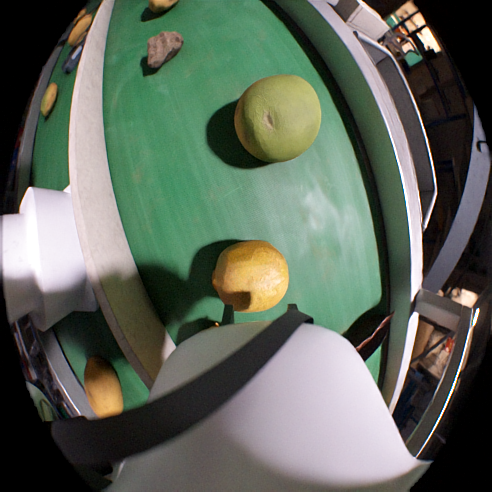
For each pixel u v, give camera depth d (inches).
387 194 5.57
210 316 5.41
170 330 5.19
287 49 4.97
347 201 6.03
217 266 4.09
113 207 4.05
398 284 6.21
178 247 5.04
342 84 5.10
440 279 20.96
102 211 3.36
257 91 3.24
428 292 4.71
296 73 5.16
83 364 4.25
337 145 5.75
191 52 4.30
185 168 4.85
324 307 6.23
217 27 4.28
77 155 2.18
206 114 4.78
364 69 3.68
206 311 5.37
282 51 4.95
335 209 5.93
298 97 3.25
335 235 6.03
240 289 3.59
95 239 2.81
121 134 4.17
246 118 3.53
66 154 3.30
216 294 5.39
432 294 4.34
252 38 4.65
